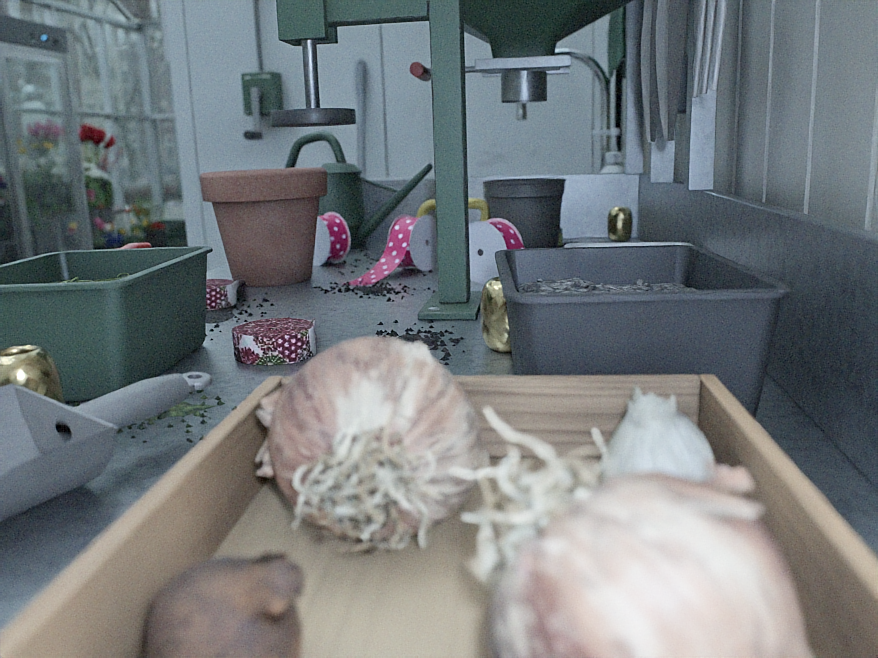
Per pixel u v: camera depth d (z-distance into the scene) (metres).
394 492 0.278
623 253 0.583
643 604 0.162
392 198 1.307
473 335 0.692
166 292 0.586
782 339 0.512
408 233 1.044
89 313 0.506
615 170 1.453
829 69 0.510
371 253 1.286
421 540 0.287
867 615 0.197
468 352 0.634
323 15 0.738
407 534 0.309
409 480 0.277
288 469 0.302
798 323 0.478
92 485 0.394
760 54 0.683
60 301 0.504
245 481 0.348
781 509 0.264
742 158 0.754
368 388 0.295
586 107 2.046
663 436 0.313
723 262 0.498
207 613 0.209
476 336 0.688
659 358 0.413
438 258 0.789
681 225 0.919
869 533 0.318
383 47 2.086
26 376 0.425
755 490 0.294
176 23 2.153
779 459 0.279
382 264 1.039
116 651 0.230
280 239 0.968
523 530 0.211
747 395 0.418
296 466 0.298
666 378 0.382
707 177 0.778
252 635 0.210
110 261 0.686
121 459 0.428
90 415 0.379
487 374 0.570
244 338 0.614
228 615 0.209
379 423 0.292
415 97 2.106
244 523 0.336
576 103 2.048
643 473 0.201
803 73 0.565
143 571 0.249
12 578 0.305
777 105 0.634
